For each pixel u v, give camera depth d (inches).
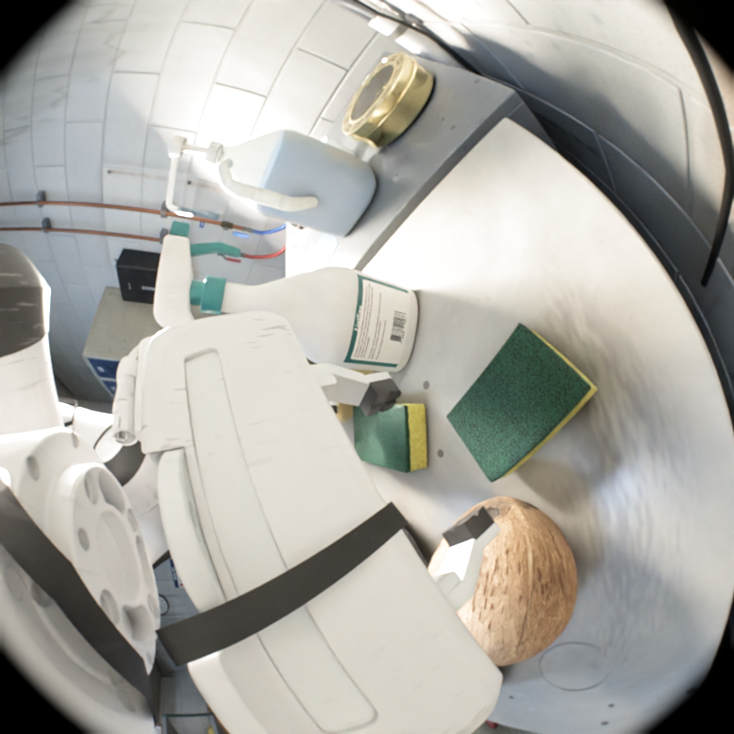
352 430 15.82
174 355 3.69
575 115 8.99
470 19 6.41
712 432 2.68
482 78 8.46
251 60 17.79
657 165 5.34
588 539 4.98
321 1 11.99
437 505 9.95
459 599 2.60
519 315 7.99
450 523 9.25
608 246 5.38
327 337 9.75
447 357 10.49
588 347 6.02
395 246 13.91
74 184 20.63
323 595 2.13
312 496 2.96
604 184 14.00
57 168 16.20
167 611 66.59
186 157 27.34
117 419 2.96
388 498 12.50
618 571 3.84
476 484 8.65
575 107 8.12
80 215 25.89
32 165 12.04
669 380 3.96
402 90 10.97
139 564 2.27
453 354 10.25
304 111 26.61
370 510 3.05
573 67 4.84
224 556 2.16
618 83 3.40
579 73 4.92
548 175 6.76
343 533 2.73
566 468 6.13
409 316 11.64
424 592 2.39
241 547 2.30
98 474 2.12
